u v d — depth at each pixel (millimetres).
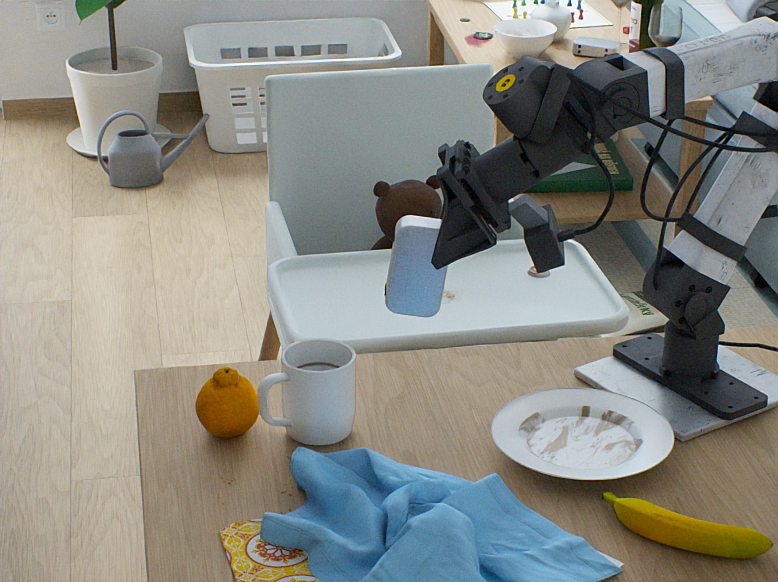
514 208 1866
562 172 4151
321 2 5071
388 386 2038
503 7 4514
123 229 4340
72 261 4164
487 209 1839
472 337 2166
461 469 1871
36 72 5022
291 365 1932
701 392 1989
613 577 1691
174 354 3732
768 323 3877
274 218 2545
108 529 3117
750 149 1806
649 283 1988
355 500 1743
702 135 3920
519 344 2138
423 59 5196
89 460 3333
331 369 1950
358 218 2660
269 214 2568
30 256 4188
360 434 1937
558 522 1778
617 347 2089
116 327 3847
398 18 5129
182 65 5084
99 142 4552
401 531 1667
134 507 3184
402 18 5131
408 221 1885
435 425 1956
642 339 2109
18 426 3449
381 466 1817
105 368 3672
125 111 4540
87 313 3910
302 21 5044
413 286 1909
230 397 1896
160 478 1850
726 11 4509
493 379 2056
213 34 5014
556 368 2082
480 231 1866
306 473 1779
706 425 1941
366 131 2622
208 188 4590
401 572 1625
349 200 2649
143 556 3041
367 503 1728
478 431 1945
